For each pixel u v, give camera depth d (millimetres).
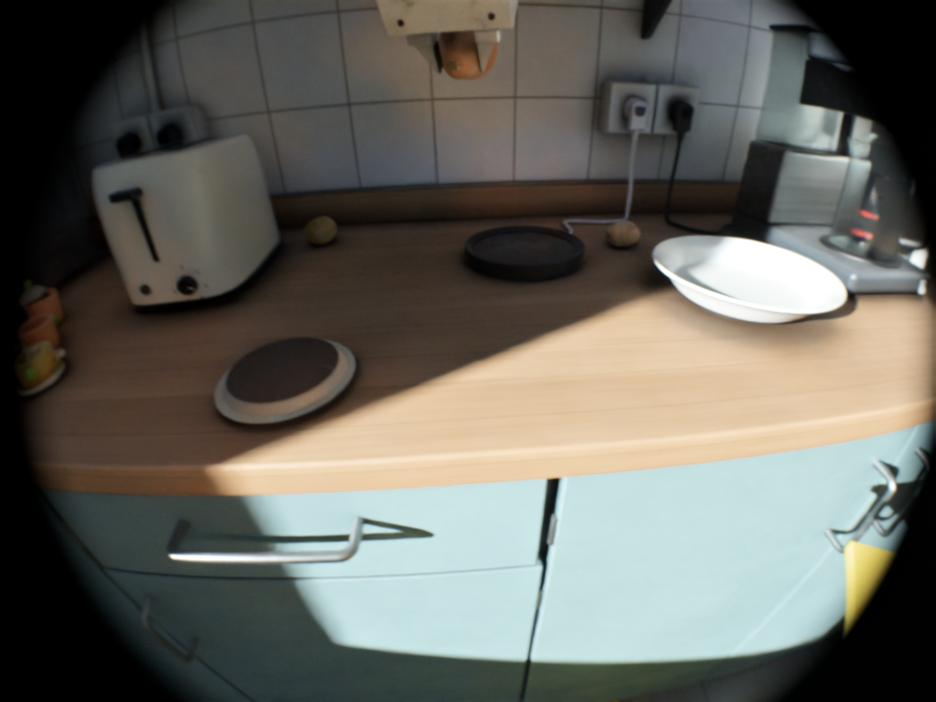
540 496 336
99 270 655
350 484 302
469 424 320
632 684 687
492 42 363
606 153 770
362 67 663
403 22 343
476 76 432
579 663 580
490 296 512
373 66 663
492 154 759
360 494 318
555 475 313
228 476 290
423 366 387
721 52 675
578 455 302
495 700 664
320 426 321
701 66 689
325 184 765
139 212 423
